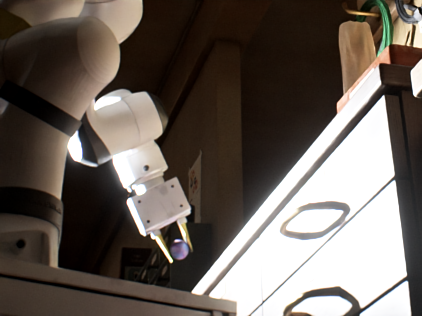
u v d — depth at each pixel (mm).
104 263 5929
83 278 918
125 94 1723
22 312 855
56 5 1265
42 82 1134
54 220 1083
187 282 3302
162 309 977
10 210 1043
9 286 857
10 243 1016
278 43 4392
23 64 1152
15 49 1167
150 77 4554
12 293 856
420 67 908
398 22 2104
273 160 5547
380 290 921
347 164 1051
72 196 5726
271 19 4205
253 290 1318
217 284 1522
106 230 5779
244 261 1381
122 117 1634
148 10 4049
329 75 4709
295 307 1145
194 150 3915
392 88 986
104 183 5603
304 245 1146
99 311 918
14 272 865
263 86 4742
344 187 1050
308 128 5215
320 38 4389
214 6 3768
